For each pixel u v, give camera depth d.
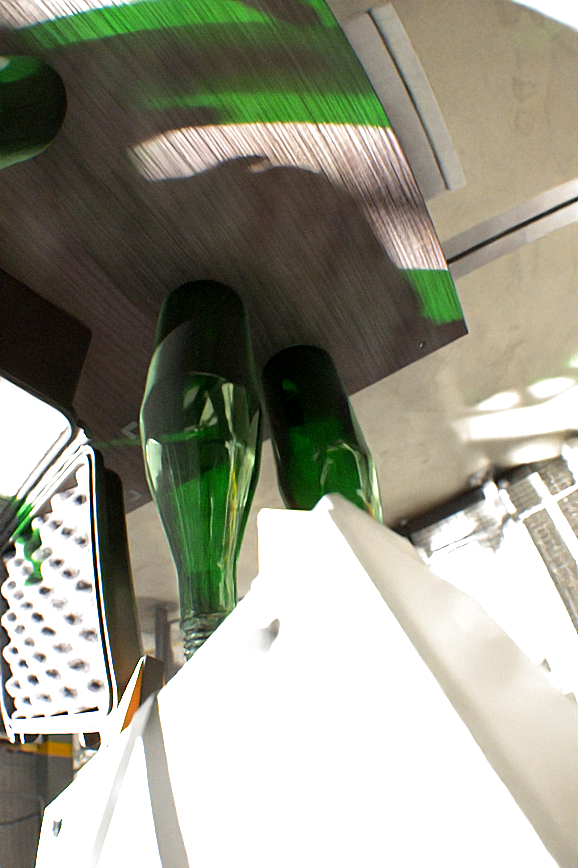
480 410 1.557
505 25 0.589
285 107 0.259
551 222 0.998
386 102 0.286
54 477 0.316
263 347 0.423
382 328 0.429
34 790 1.666
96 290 0.342
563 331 1.320
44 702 0.245
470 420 1.590
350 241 0.353
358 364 0.460
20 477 0.319
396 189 0.321
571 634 1.339
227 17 0.200
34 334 0.296
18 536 0.350
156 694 0.067
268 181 0.303
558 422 1.728
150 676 0.121
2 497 0.333
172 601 2.388
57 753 1.779
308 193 0.315
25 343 0.282
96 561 0.236
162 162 0.275
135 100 0.234
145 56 0.211
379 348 0.448
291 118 0.267
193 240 0.329
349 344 0.438
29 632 0.289
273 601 0.055
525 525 1.729
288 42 0.221
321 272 0.372
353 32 0.238
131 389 0.430
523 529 1.645
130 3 0.177
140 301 0.360
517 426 1.683
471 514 1.913
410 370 1.344
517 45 0.625
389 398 1.422
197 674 0.059
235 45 0.218
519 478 1.894
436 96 0.732
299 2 0.198
